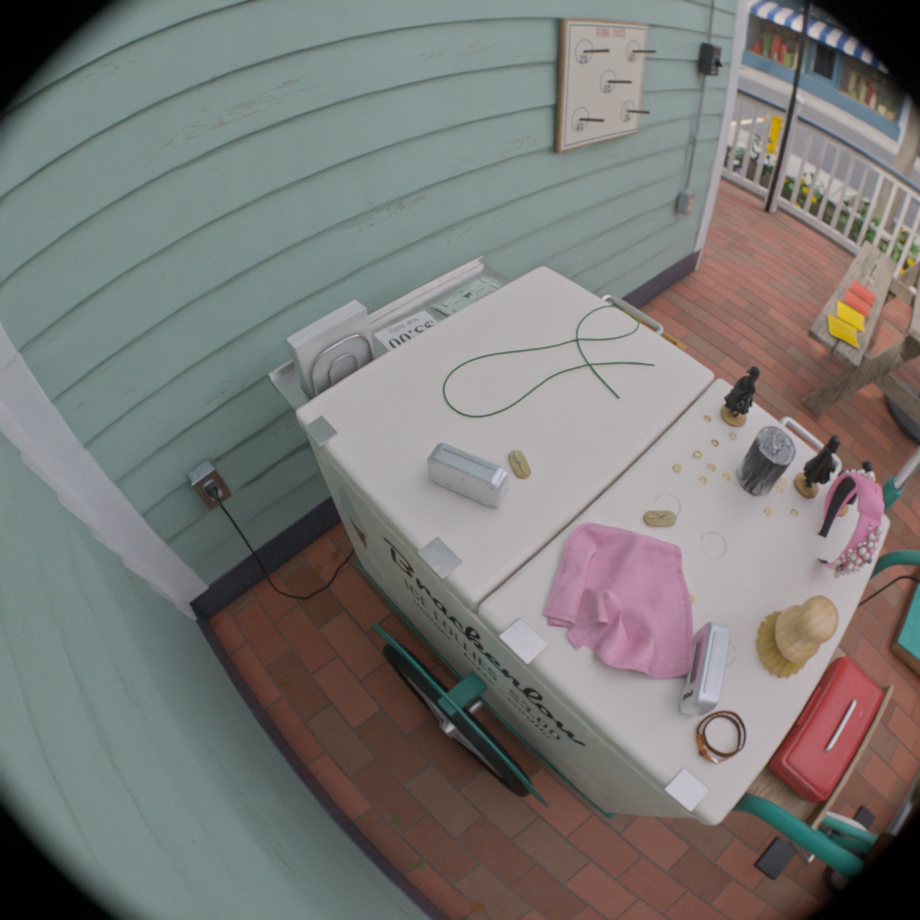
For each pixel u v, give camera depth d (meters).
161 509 1.166
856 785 1.059
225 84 0.658
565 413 0.821
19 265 0.574
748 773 0.483
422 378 0.873
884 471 1.791
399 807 1.210
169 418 1.034
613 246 1.883
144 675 0.727
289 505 1.527
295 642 1.507
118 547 1.036
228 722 1.003
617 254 1.958
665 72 1.372
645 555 0.660
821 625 0.483
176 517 1.213
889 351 1.501
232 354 1.071
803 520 0.688
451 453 0.703
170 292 0.860
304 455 1.446
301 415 0.837
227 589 1.522
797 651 0.517
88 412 0.862
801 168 2.744
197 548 1.332
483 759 1.131
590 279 1.927
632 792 0.625
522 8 0.891
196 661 1.115
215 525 1.341
